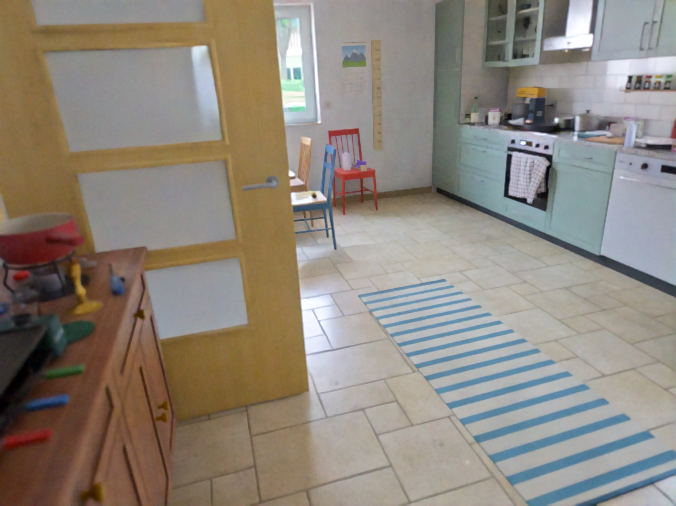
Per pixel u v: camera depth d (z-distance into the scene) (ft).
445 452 6.001
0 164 5.064
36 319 3.218
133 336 4.453
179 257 5.970
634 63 11.544
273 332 6.730
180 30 5.125
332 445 6.215
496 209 14.868
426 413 6.709
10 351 2.826
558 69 13.998
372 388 7.309
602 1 10.883
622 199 10.206
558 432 6.205
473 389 7.134
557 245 12.729
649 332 8.417
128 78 5.193
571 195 11.674
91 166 5.326
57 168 5.234
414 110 17.833
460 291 10.346
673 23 9.385
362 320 9.371
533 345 8.215
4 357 2.764
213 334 6.451
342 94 16.847
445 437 6.248
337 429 6.494
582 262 11.565
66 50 4.896
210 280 6.261
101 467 2.967
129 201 5.631
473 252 12.583
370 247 13.366
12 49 4.756
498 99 16.468
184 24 5.102
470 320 9.118
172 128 5.495
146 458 4.320
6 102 4.892
